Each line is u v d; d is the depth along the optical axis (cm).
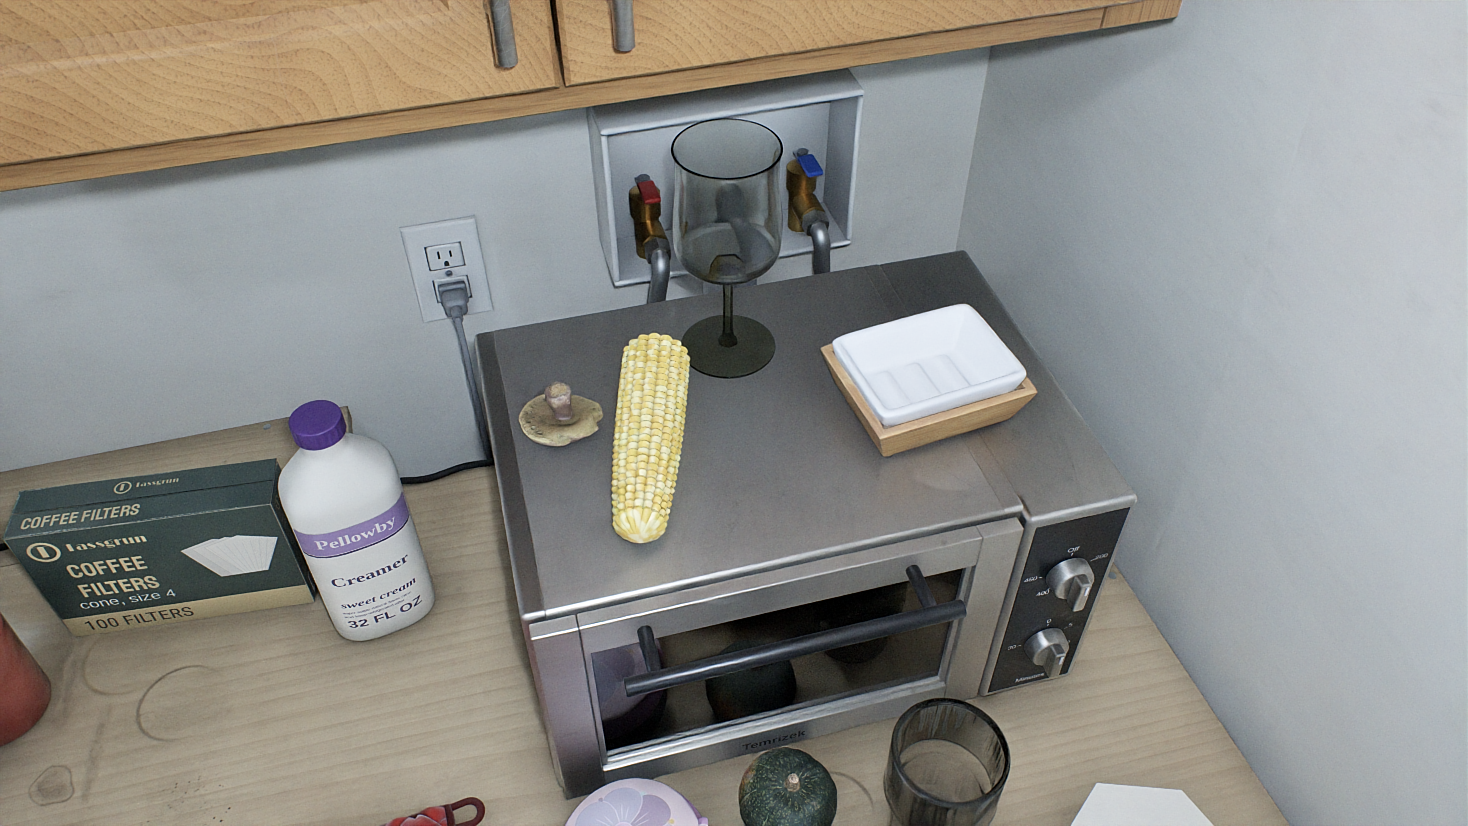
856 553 73.6
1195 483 91.2
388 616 95.2
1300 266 74.9
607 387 84.4
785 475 78.0
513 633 97.3
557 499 76.6
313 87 57.7
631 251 110.5
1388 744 76.1
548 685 72.9
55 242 96.9
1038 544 77.0
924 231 123.6
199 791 87.3
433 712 91.9
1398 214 66.4
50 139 55.9
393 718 91.6
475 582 101.1
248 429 115.0
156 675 94.7
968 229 122.5
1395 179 66.1
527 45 59.3
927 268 94.4
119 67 54.4
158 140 57.3
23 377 105.0
